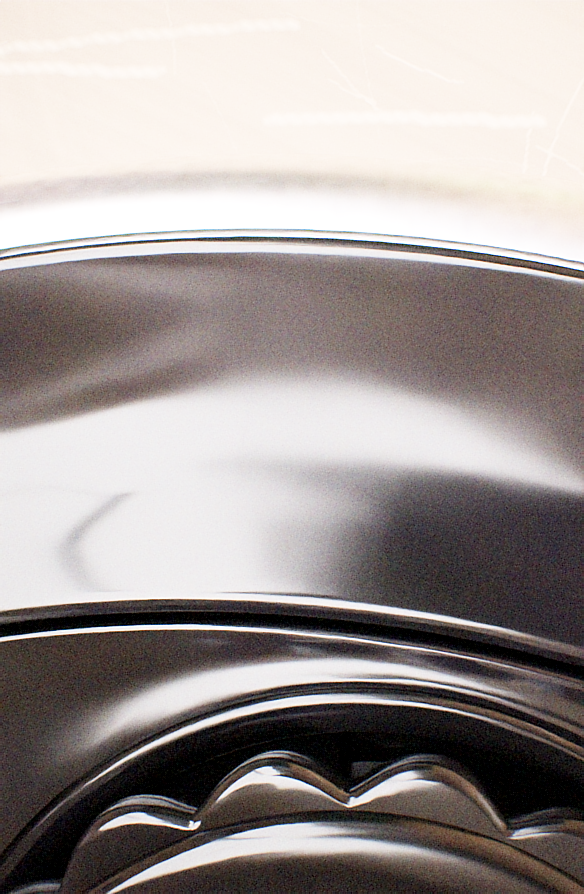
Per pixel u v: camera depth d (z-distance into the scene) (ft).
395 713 0.290
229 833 0.259
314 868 0.257
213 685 0.293
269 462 0.293
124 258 0.290
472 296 0.285
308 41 0.748
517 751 0.289
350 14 0.745
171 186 0.291
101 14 0.756
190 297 0.291
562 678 0.287
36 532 0.296
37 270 0.291
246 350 0.292
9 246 0.292
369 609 0.288
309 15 0.747
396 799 0.258
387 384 0.291
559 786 0.312
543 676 0.287
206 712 0.294
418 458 0.291
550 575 0.287
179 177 0.292
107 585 0.292
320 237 0.287
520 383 0.288
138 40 0.756
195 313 0.291
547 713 0.287
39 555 0.295
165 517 0.294
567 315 0.284
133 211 0.290
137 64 0.757
